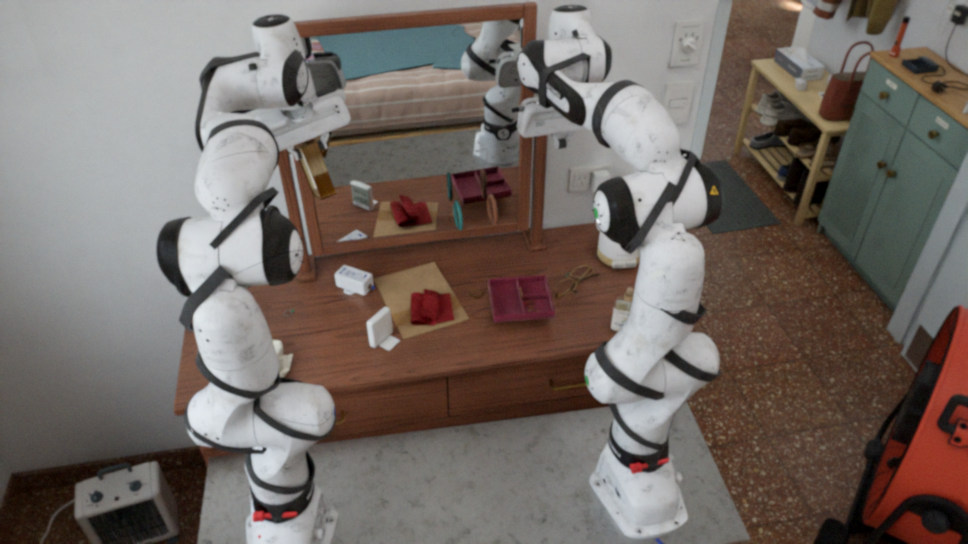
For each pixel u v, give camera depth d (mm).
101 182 1805
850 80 3051
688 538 1528
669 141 1235
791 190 3514
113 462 2409
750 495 2390
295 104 1424
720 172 3794
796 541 2268
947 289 2557
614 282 1948
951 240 2569
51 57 1601
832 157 3398
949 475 1774
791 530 2296
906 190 2784
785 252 3313
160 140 1766
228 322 1126
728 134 4084
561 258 2024
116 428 2333
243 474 1655
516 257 2029
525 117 1643
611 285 1940
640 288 1281
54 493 2419
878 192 2943
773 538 2276
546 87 1422
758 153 3793
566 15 1507
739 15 5332
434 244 2076
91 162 1768
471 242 2081
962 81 2680
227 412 1254
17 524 2334
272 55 1379
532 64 1452
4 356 2077
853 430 2578
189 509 2372
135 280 2001
